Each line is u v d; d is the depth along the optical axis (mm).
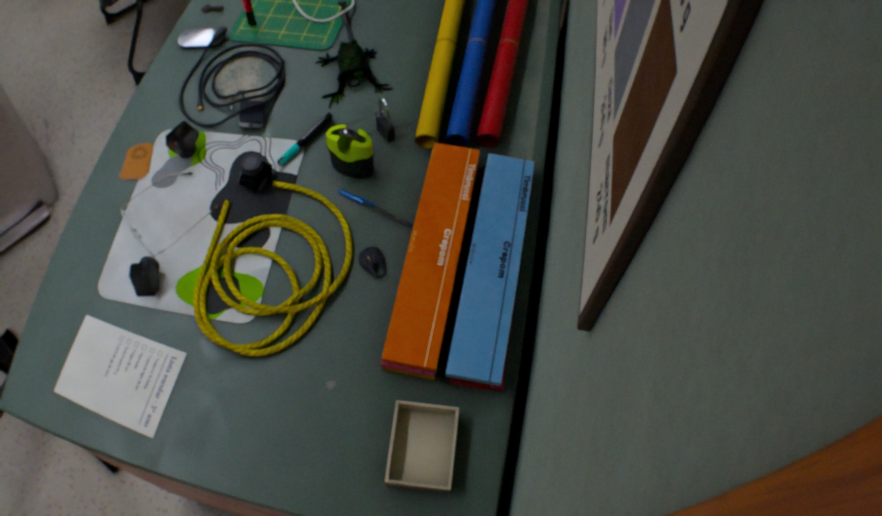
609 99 583
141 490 1714
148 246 1062
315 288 1034
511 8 1326
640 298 406
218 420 919
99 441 888
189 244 1066
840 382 152
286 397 942
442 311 974
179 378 949
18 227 2096
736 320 241
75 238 1068
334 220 1098
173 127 1197
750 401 212
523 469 840
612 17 629
